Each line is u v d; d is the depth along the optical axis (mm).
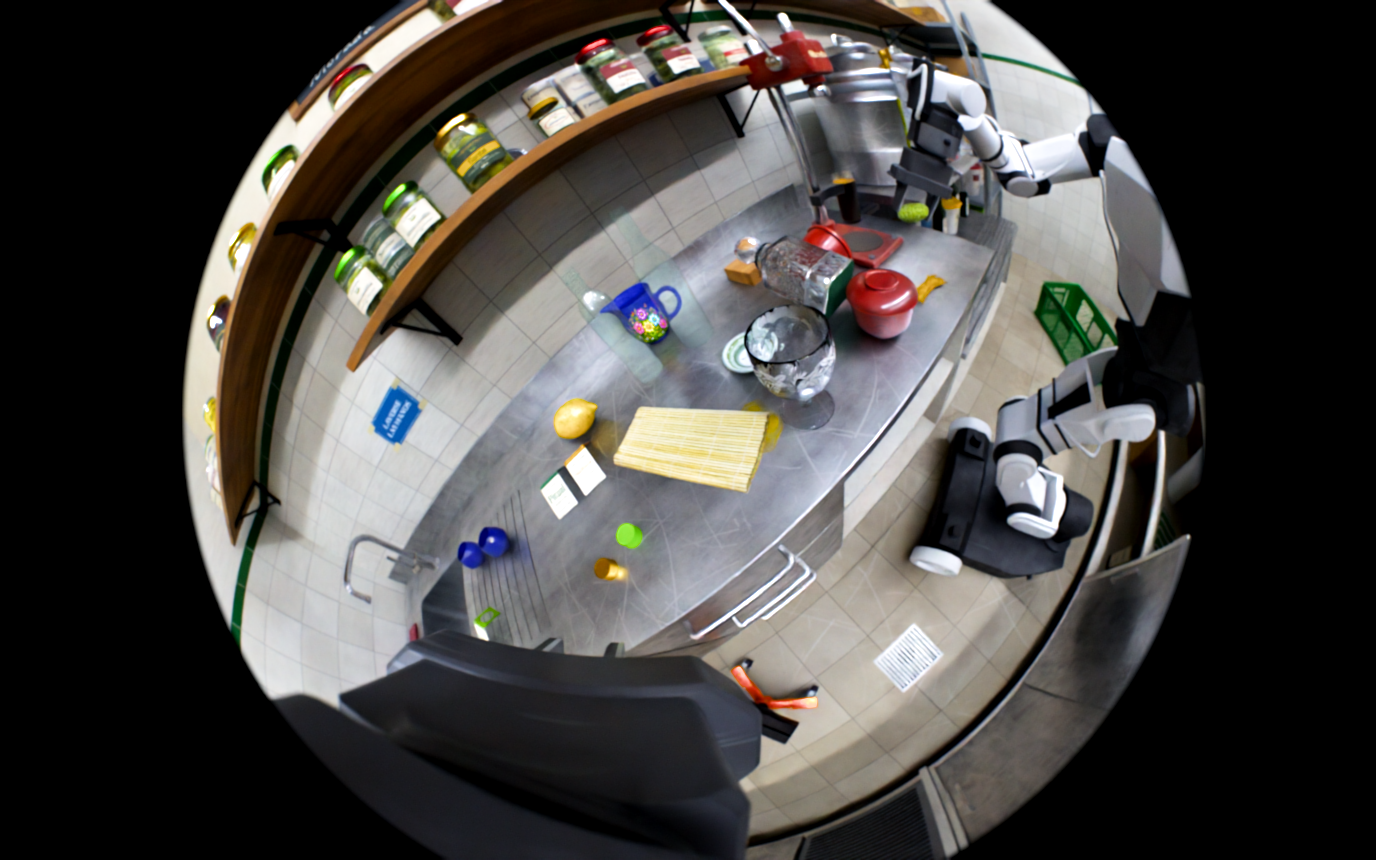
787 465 364
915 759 319
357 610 396
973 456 741
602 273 634
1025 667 291
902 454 964
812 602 930
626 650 308
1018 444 380
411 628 520
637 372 621
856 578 904
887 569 864
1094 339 529
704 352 558
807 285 405
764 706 663
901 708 512
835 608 877
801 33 160
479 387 607
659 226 634
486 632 409
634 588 358
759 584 484
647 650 408
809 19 279
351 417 404
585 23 188
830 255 392
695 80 268
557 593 402
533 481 589
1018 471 385
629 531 393
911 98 159
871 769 379
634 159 502
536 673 52
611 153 470
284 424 236
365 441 453
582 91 299
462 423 621
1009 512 528
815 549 588
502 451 715
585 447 565
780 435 392
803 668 789
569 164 443
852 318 441
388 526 578
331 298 262
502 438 698
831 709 637
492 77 210
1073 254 600
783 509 336
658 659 73
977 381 1009
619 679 57
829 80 339
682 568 348
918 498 940
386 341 408
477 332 542
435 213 256
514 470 652
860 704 602
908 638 674
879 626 758
